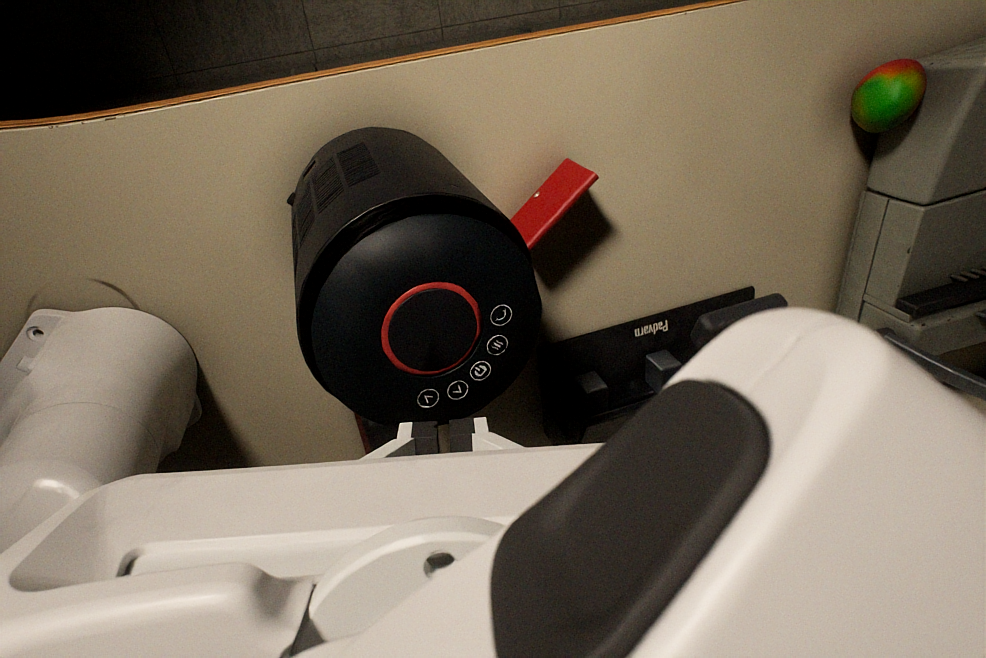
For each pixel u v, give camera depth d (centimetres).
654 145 67.0
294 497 15.1
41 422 44.8
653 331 79.1
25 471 40.4
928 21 70.0
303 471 16.4
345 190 40.9
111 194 53.3
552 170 64.8
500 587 5.5
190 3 120.9
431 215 35.8
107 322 56.2
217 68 127.6
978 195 72.5
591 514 5.7
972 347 103.8
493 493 14.9
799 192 76.4
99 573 12.4
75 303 56.8
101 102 114.6
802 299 86.0
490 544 6.5
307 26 128.9
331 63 119.4
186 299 59.8
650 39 61.1
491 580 5.8
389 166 42.4
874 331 79.4
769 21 64.0
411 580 11.0
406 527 11.3
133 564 13.1
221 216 57.0
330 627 11.2
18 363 53.9
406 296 37.9
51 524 13.7
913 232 73.0
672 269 76.2
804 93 69.6
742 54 64.9
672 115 65.9
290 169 56.8
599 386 74.5
